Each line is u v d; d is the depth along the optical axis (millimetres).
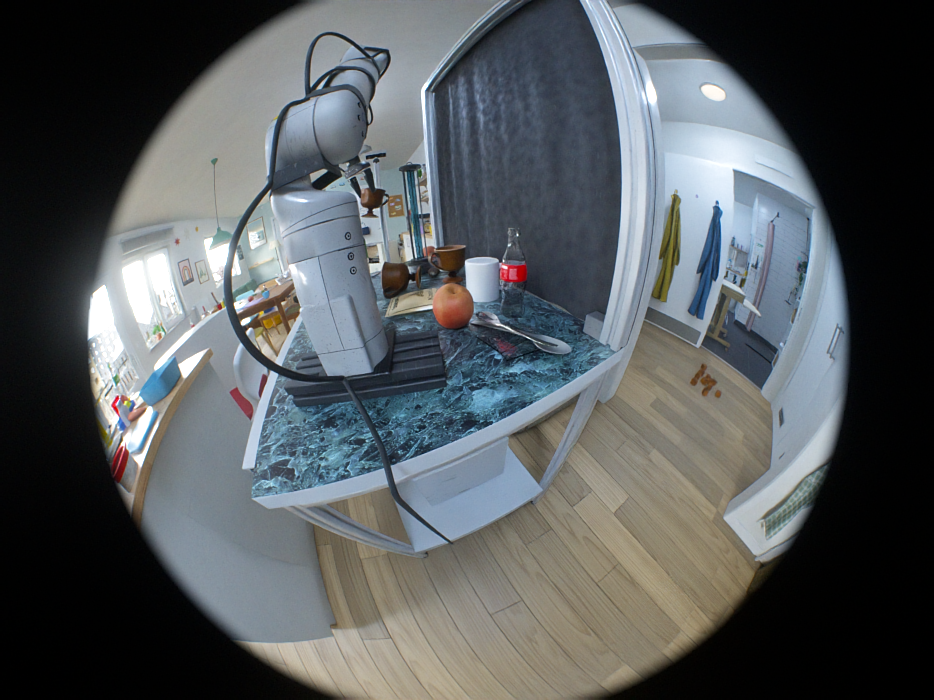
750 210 1236
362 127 131
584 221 329
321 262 168
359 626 257
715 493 478
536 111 281
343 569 495
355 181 588
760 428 564
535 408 259
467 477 634
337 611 292
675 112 583
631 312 292
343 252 180
